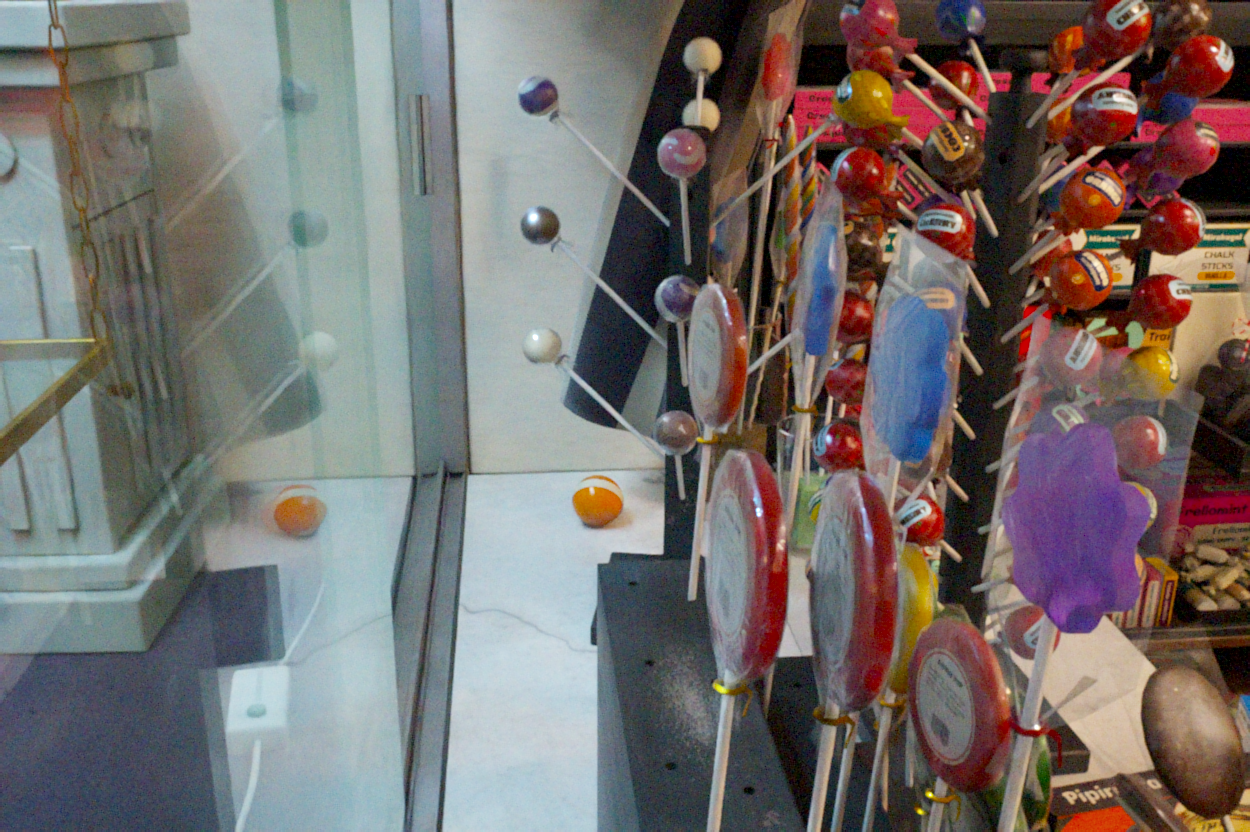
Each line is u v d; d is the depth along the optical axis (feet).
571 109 3.818
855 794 1.852
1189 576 4.409
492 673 2.865
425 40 3.672
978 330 2.342
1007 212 2.246
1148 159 2.280
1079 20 3.722
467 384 4.095
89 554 3.044
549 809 2.392
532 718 2.690
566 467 4.231
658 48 3.143
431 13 3.648
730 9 3.168
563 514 3.733
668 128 3.201
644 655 1.830
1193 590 4.378
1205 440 3.772
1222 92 4.879
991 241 2.279
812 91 3.770
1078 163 2.282
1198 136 2.031
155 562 3.190
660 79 3.163
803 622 3.105
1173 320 2.138
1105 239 4.028
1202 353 3.960
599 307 3.352
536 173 3.876
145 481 3.213
